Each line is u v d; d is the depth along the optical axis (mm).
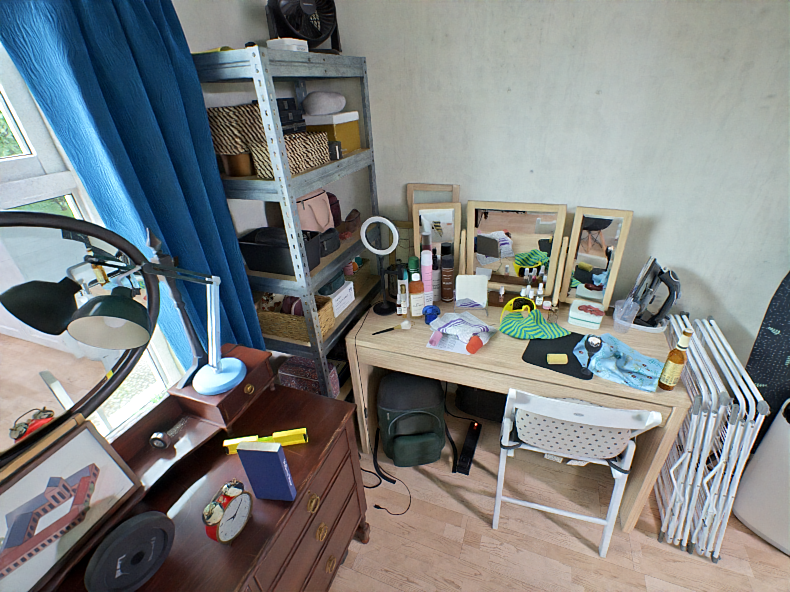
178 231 1122
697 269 1503
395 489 1768
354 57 1464
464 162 1626
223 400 1051
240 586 777
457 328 1491
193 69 1071
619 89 1317
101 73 914
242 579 788
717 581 1383
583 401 1256
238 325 1387
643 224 1494
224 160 1271
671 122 1310
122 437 977
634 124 1350
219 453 1071
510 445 1434
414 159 1698
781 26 1112
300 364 1767
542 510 1644
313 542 1081
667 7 1178
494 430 2034
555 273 1719
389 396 1708
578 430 1246
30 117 981
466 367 1438
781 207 1315
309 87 1710
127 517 920
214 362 1087
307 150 1304
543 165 1521
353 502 1332
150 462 988
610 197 1490
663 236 1490
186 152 1083
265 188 1211
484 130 1536
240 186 1243
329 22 1447
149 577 792
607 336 1483
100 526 841
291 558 972
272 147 1126
